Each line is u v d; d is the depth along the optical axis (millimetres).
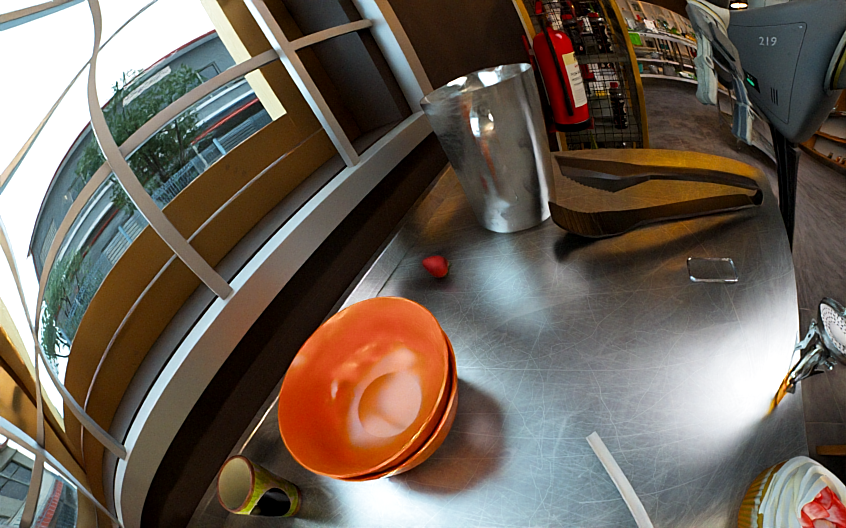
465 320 247
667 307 161
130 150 126
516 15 728
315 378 207
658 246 197
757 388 63
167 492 146
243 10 230
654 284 179
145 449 123
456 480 155
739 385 85
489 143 190
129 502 82
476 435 172
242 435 217
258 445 218
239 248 266
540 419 160
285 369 258
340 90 359
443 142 259
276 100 311
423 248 351
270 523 168
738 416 70
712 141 1234
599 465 121
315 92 229
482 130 186
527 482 135
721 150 1129
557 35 660
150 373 172
